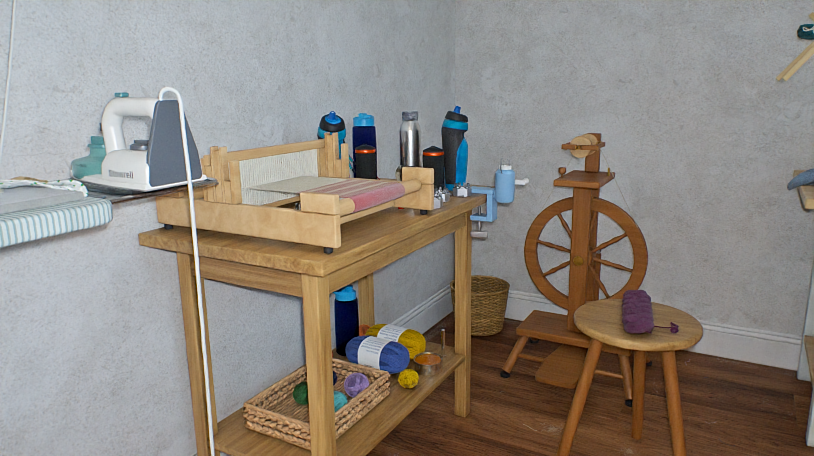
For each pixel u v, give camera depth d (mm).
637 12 2248
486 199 1722
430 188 1422
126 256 1314
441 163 1719
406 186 1370
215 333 1564
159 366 1419
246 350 1672
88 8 1187
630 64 2296
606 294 2139
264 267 1244
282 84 1694
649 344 1396
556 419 1919
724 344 2318
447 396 2071
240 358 1654
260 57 1609
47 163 1146
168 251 1410
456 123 1710
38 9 1105
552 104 2471
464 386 1912
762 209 2177
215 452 1481
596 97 2381
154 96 1337
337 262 1108
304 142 1481
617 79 2329
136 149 938
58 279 1187
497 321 2560
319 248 1161
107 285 1281
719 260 2281
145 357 1383
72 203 788
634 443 1785
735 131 2169
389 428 1498
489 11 2523
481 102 2621
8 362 1119
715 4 2121
